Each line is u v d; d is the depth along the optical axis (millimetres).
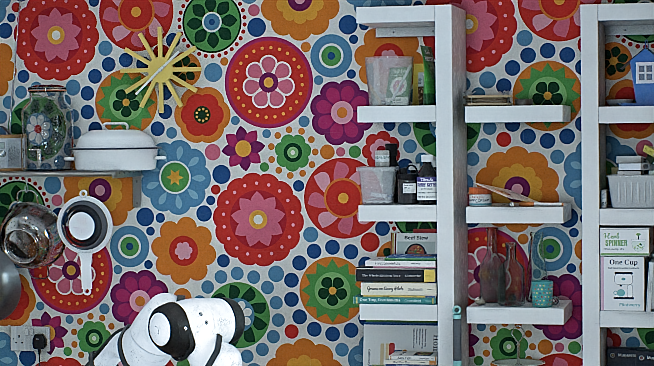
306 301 5554
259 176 5578
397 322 5478
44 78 5750
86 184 5726
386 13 5175
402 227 5468
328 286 5535
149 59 5657
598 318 5050
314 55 5520
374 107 5194
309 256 5547
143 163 5502
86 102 5716
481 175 5401
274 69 5554
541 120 5091
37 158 5532
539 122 5350
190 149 5633
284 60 5545
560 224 5345
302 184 5544
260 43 5562
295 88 5539
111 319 5721
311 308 5551
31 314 5791
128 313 5706
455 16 5197
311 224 5541
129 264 5699
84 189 5729
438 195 5154
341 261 5521
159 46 5613
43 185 5764
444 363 5168
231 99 5593
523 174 5368
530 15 5346
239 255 5604
